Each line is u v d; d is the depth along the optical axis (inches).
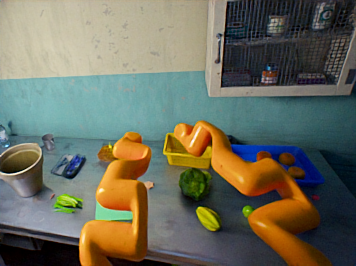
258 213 28.02
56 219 47.78
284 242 25.34
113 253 25.66
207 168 52.69
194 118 58.75
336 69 39.63
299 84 44.87
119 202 27.53
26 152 57.13
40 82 66.14
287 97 51.00
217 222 39.92
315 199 42.82
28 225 47.60
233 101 54.36
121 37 54.65
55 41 59.44
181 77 55.08
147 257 41.14
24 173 48.67
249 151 54.34
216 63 43.74
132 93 60.19
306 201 27.78
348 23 40.41
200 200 46.42
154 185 51.23
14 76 67.59
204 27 49.18
